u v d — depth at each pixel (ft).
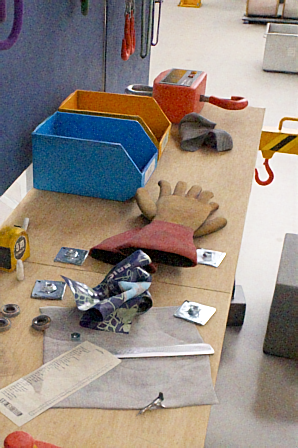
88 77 6.117
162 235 3.957
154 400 2.948
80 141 4.539
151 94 6.187
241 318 8.290
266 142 8.480
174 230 4.030
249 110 6.420
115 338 3.369
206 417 2.911
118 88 7.362
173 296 3.702
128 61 7.635
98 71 6.425
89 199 4.719
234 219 4.495
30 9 4.473
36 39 4.671
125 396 3.008
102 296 3.678
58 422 2.871
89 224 4.402
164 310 3.578
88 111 5.021
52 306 3.576
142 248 3.946
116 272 3.538
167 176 5.076
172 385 3.077
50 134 4.956
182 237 3.968
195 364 3.204
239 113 6.340
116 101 5.425
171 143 5.656
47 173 4.741
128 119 4.974
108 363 3.190
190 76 6.105
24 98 4.627
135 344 3.330
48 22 4.853
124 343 3.335
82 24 5.675
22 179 8.736
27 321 3.483
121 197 4.667
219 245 4.193
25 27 4.437
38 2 4.595
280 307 7.495
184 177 5.066
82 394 3.015
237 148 5.583
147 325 3.466
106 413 2.921
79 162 4.623
